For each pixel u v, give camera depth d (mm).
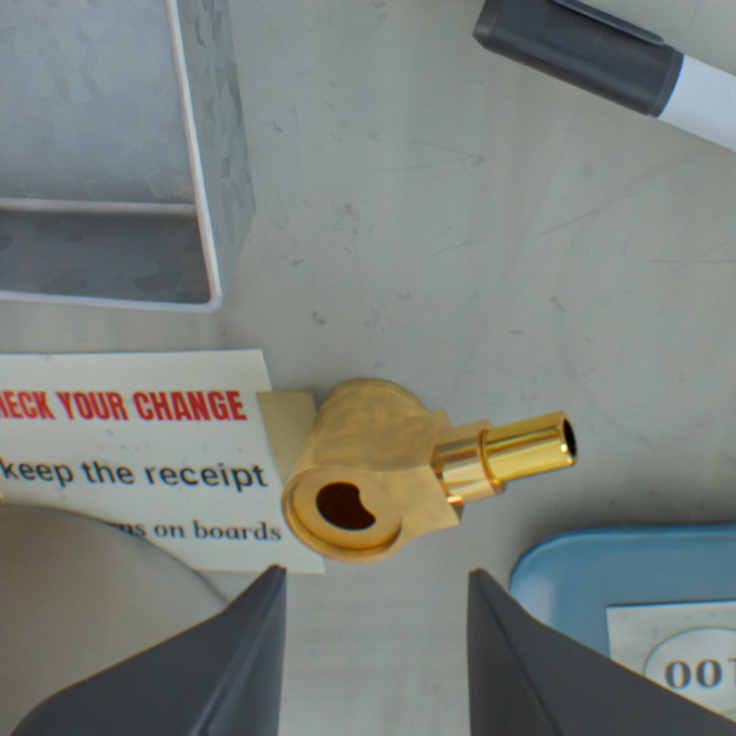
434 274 319
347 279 326
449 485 294
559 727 113
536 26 272
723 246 299
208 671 127
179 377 349
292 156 316
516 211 308
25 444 373
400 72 302
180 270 300
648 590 338
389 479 295
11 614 308
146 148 322
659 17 283
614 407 322
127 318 347
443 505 294
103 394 358
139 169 324
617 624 343
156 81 314
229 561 372
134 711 113
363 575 363
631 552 334
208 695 120
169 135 319
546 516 340
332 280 327
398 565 358
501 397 329
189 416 352
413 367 331
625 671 129
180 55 263
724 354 310
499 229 311
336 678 383
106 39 313
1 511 375
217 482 360
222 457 356
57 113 324
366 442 307
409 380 333
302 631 378
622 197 301
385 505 303
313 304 331
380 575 361
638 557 334
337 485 324
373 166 312
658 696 120
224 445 354
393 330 328
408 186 312
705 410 317
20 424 371
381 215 317
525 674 130
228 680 126
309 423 343
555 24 273
